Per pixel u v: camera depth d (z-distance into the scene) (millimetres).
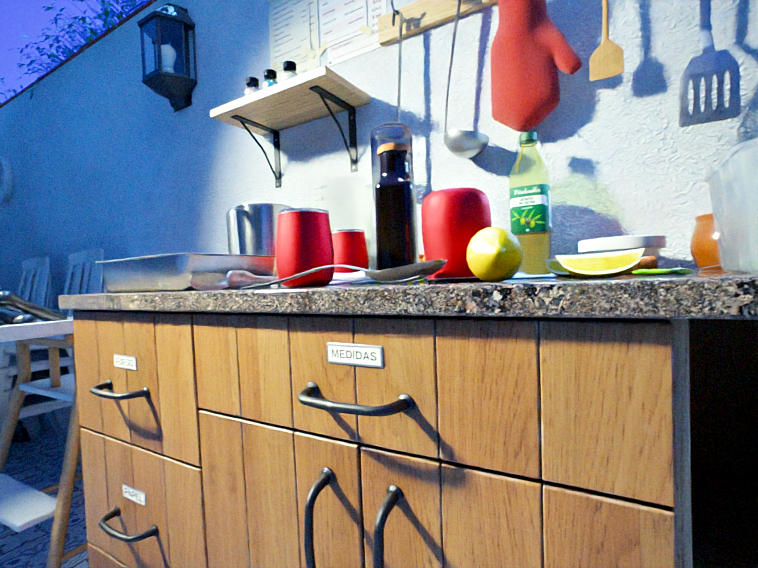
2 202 2471
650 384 316
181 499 654
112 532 691
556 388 352
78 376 823
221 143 1429
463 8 944
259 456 552
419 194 1045
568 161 862
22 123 2309
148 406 691
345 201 1165
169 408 658
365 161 1124
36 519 956
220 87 1419
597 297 318
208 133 1464
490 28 931
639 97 791
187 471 641
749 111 709
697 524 604
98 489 803
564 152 865
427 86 1019
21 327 918
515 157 918
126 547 756
